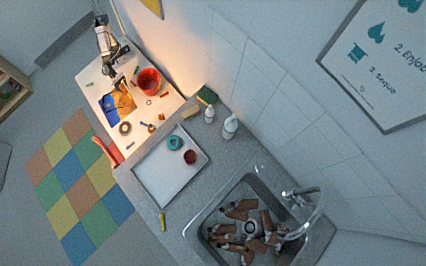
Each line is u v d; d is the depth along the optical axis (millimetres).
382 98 321
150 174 876
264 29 499
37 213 1622
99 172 1766
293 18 405
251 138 933
